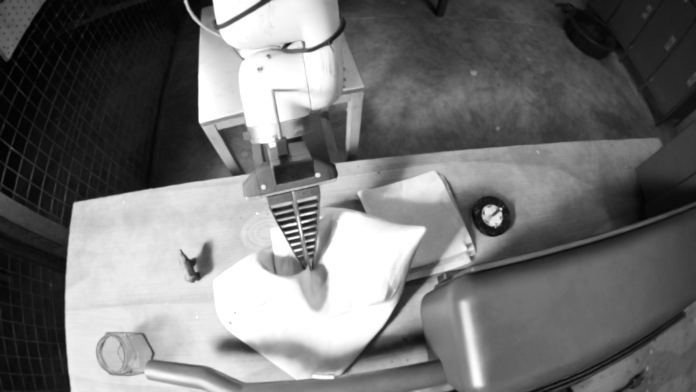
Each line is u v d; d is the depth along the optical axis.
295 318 0.472
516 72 1.690
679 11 1.048
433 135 1.502
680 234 0.286
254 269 0.432
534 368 0.258
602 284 0.279
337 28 0.308
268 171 0.391
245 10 0.263
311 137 1.110
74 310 0.465
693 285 0.259
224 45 0.644
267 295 0.435
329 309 0.429
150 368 0.360
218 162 1.428
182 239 0.525
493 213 0.532
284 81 0.340
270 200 0.410
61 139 1.478
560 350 0.261
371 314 0.471
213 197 0.554
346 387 0.347
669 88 1.404
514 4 1.969
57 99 1.595
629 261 0.284
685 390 0.393
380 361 0.464
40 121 1.533
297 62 0.341
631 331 0.258
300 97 0.354
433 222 0.533
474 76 1.656
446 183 0.569
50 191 1.357
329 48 0.315
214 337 0.469
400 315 0.490
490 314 0.280
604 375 0.440
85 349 0.441
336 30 0.307
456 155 0.595
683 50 1.160
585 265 0.289
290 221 0.433
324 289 0.452
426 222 0.533
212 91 0.595
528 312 0.278
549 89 1.659
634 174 0.598
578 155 0.608
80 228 0.524
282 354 0.458
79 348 0.440
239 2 0.258
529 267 0.300
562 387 0.299
